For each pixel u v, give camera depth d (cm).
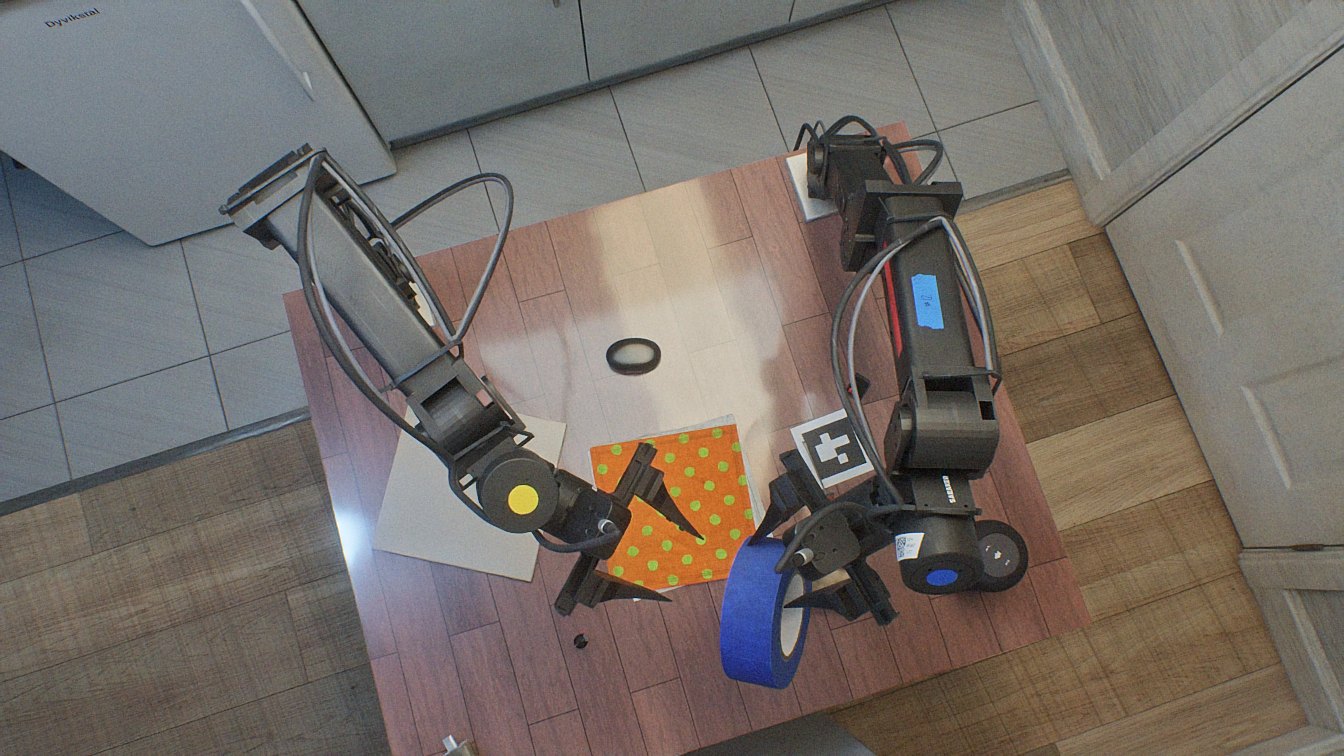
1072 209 212.1
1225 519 199.9
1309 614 184.2
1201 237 181.3
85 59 142.5
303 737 190.3
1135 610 196.3
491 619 116.2
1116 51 187.1
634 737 113.9
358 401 121.0
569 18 175.7
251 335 205.2
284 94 166.7
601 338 122.8
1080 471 201.5
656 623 116.3
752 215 126.0
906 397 73.6
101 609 194.4
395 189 211.5
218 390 203.3
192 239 209.0
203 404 202.4
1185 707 192.9
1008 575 107.3
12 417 201.5
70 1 130.7
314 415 120.6
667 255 124.9
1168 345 201.2
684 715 114.4
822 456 120.2
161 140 168.1
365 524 118.2
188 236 209.1
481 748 113.5
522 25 173.1
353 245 78.6
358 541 117.8
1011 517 119.1
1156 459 202.1
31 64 139.9
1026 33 212.9
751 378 122.0
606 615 116.5
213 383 203.2
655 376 121.9
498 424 82.2
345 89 172.2
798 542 71.6
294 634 193.9
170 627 194.2
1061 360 205.8
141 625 193.9
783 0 193.6
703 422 120.7
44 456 200.0
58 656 192.7
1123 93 189.1
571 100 215.8
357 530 118.0
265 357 204.3
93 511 198.0
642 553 117.4
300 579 195.9
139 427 201.3
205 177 184.3
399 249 77.9
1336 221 149.0
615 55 193.2
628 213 125.9
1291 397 170.8
